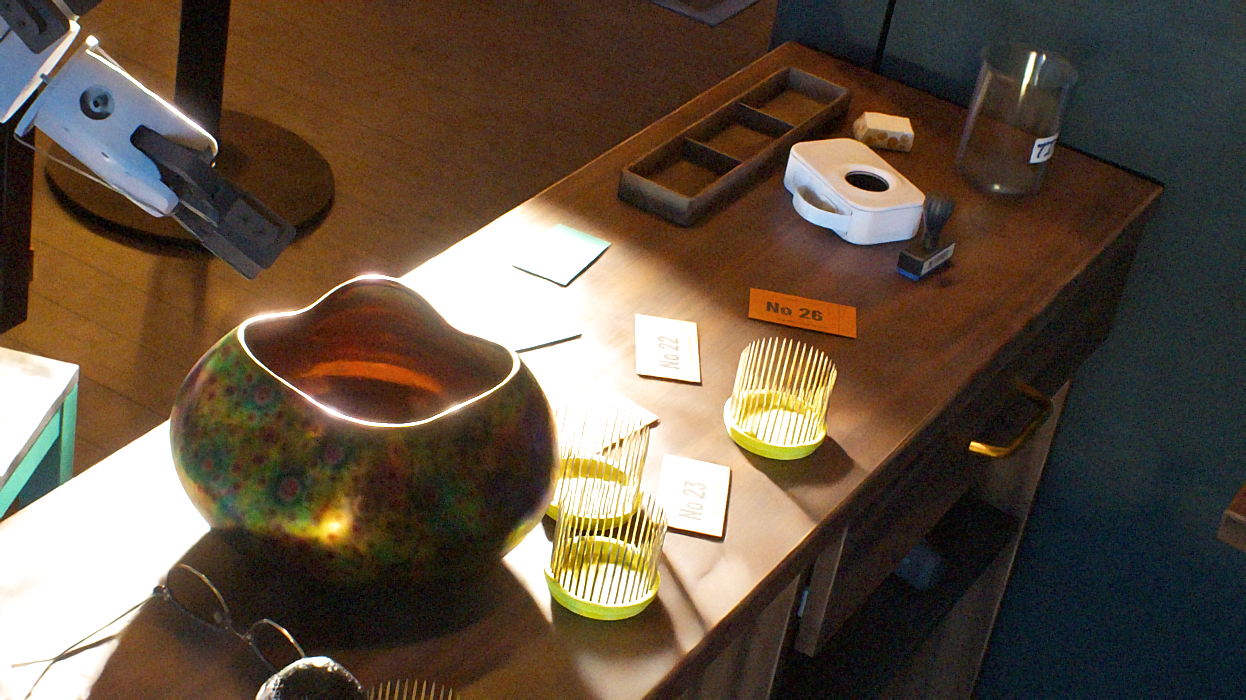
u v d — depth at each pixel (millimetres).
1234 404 2390
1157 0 2268
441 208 3964
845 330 1969
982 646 2609
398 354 1696
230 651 1492
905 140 2280
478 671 1518
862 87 2397
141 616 1506
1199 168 2312
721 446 1791
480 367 1676
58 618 1490
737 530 1701
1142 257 2379
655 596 1618
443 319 1608
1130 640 2558
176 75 3796
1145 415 2445
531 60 4520
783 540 1701
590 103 4406
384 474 1470
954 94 2413
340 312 1659
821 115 2263
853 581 1890
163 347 3461
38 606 1496
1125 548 2518
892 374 1926
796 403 1838
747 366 1817
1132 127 2331
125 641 1483
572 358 1860
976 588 2583
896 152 2282
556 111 4353
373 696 1394
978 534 2481
